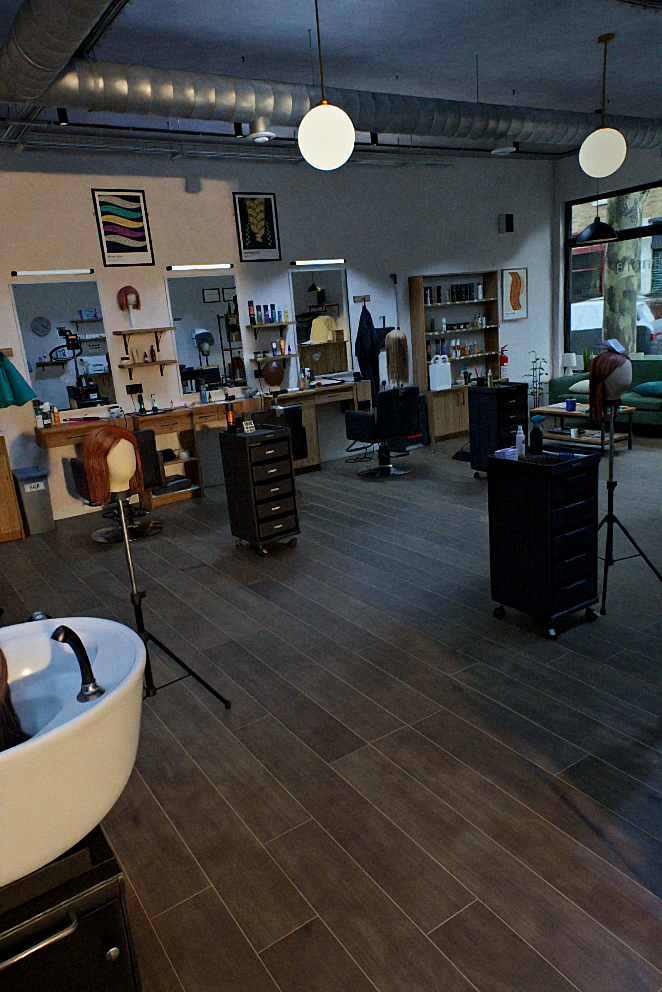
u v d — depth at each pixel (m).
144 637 2.820
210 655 3.542
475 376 8.949
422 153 7.869
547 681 3.044
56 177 5.964
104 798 1.375
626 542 4.605
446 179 8.193
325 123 3.638
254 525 4.863
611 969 1.762
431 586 4.159
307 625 3.783
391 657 3.361
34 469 6.205
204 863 2.199
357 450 7.529
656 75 5.820
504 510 3.471
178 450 6.770
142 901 2.081
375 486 6.598
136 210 6.344
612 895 1.966
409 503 5.935
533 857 2.113
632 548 4.491
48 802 1.258
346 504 6.072
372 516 5.656
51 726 1.272
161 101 3.723
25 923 1.339
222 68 4.703
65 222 6.055
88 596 4.480
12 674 1.628
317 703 3.024
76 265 6.156
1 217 5.792
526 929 1.883
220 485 7.182
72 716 1.293
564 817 2.261
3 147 5.724
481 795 2.387
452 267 8.459
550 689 2.981
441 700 2.966
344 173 7.449
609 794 2.346
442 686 3.072
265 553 4.920
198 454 6.653
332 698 3.052
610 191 8.609
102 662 1.498
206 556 5.041
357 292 7.780
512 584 3.532
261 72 4.839
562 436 7.377
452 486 6.359
